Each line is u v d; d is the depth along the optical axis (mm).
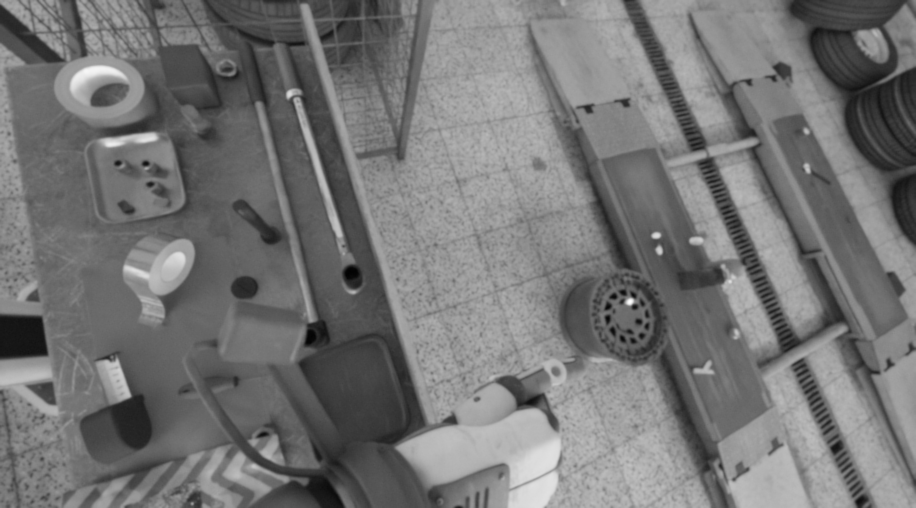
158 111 575
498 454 148
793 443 1830
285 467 117
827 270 2065
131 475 448
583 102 1855
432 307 1487
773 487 1630
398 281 1473
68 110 541
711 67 2365
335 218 584
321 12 1308
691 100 2237
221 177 577
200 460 484
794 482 1672
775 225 2178
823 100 2640
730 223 2164
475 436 150
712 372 1626
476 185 1678
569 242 1745
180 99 559
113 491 437
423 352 1434
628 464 1560
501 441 152
